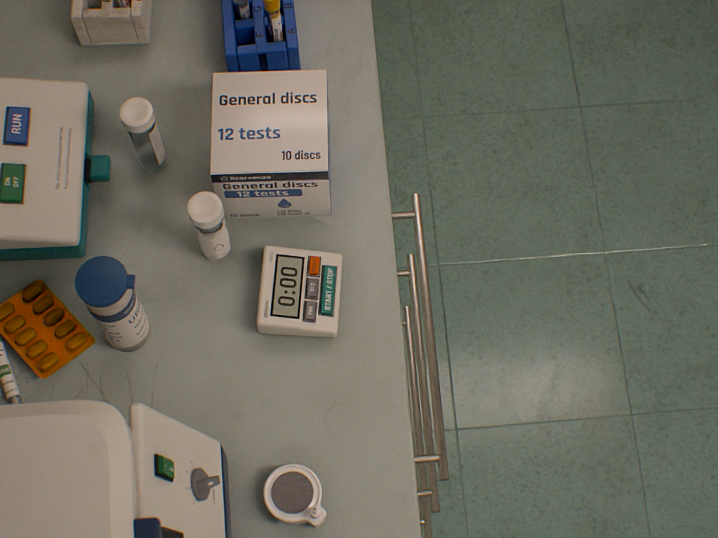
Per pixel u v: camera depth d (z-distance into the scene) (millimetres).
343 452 1040
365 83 1181
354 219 1125
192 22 1212
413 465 1036
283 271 1077
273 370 1070
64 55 1201
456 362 2013
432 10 2282
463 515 1915
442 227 2109
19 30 1213
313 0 1219
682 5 2278
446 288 2065
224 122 1061
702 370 1999
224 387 1065
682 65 2226
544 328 2033
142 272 1108
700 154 2154
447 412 1981
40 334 1079
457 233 2104
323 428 1049
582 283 2063
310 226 1123
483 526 1908
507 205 2122
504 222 2110
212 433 1049
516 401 1986
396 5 2288
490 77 2223
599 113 2190
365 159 1148
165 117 1170
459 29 2264
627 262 2077
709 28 2257
